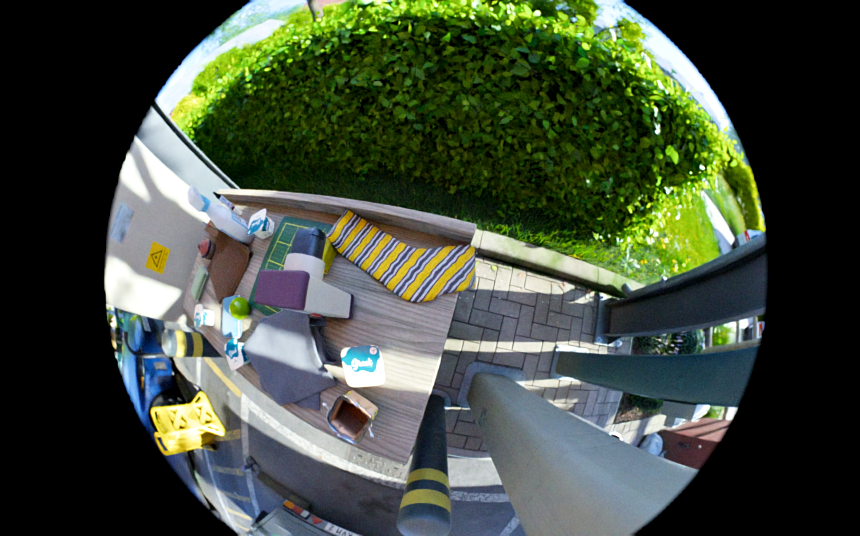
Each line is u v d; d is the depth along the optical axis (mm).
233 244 378
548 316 1156
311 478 784
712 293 318
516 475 272
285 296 191
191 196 186
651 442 615
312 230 248
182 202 336
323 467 836
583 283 1199
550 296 1196
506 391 669
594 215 1158
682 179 446
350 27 364
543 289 1208
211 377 964
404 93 805
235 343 269
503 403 556
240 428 849
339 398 253
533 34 318
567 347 1083
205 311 301
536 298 1197
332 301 268
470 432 957
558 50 345
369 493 783
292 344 298
